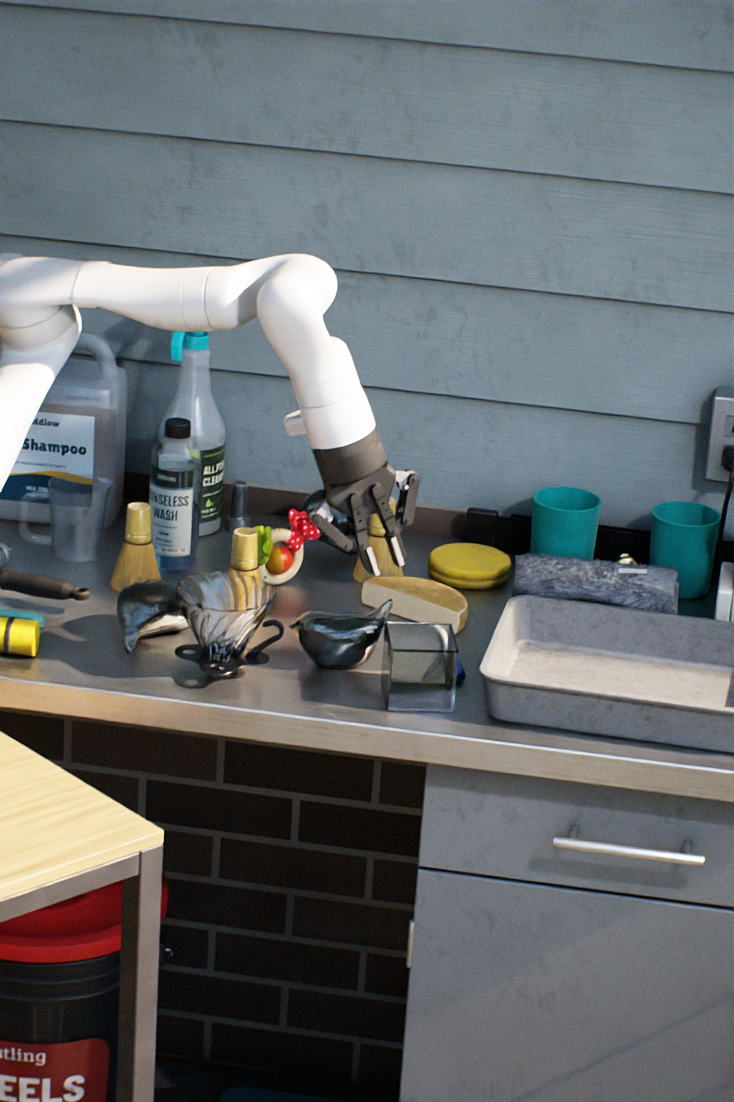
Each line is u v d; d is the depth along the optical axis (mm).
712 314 3563
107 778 3930
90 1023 3560
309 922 3960
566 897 3247
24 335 3143
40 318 3131
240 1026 4040
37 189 3642
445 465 3687
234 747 3880
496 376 3630
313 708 3196
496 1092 3357
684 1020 3280
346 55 3518
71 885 2981
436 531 3718
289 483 3728
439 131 3528
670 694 3286
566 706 3164
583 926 3257
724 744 3146
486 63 3493
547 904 3254
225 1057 4064
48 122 3603
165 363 3706
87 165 3622
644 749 3151
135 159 3610
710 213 3515
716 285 3540
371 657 3336
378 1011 3994
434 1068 3358
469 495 3694
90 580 3497
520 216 3554
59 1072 3570
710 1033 3281
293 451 3714
